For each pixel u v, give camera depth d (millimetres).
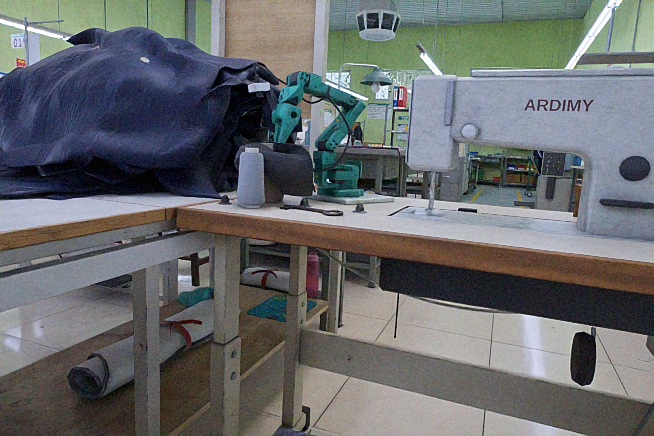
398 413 1507
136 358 871
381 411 1514
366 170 2894
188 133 988
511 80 789
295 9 1708
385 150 2668
